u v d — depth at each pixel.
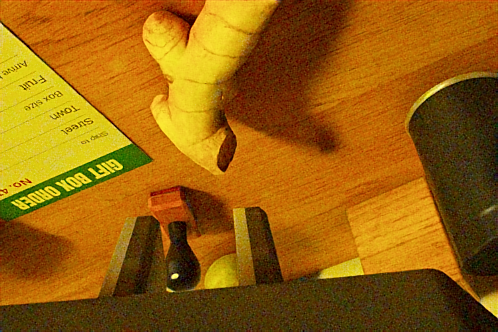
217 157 0.359
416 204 0.521
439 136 0.384
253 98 0.402
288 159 0.471
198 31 0.311
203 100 0.334
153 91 0.380
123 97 0.380
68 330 0.090
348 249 0.634
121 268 0.130
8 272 0.549
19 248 0.516
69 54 0.342
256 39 0.312
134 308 0.094
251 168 0.473
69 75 0.355
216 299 0.095
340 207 0.552
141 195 0.478
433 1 0.355
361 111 0.435
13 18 0.313
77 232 0.510
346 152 0.477
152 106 0.365
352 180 0.515
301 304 0.092
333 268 0.663
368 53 0.384
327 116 0.433
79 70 0.353
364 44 0.376
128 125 0.403
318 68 0.388
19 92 0.358
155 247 0.146
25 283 0.574
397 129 0.462
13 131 0.386
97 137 0.406
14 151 0.403
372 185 0.528
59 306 0.095
